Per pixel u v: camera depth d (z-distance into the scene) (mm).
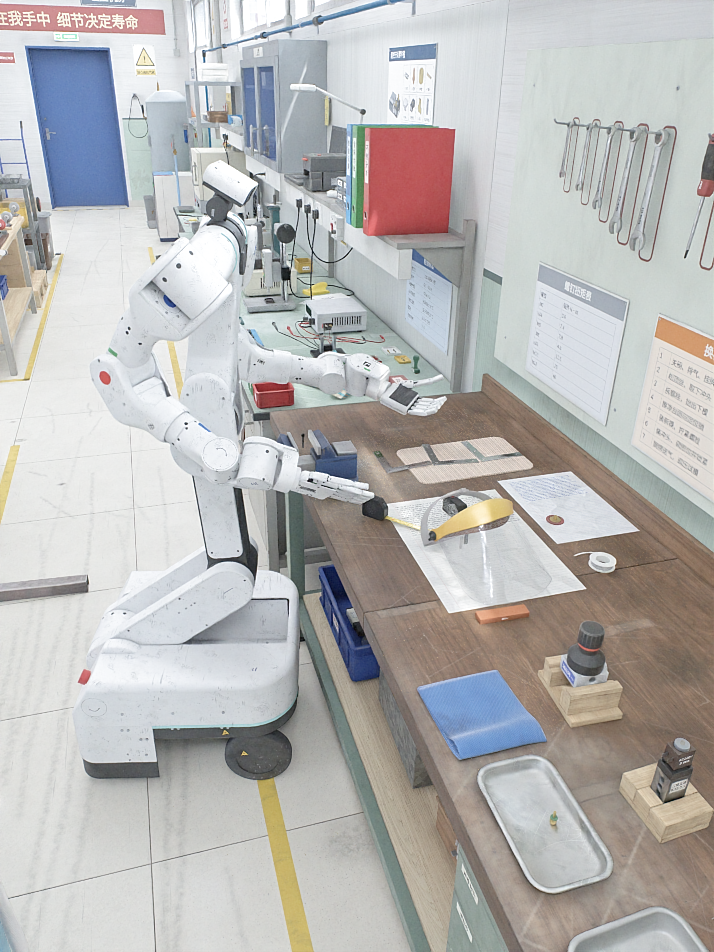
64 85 10400
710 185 1290
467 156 2354
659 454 1564
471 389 2534
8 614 2699
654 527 1640
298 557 2432
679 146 1408
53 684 2392
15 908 1747
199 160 5676
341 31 3466
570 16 1749
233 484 1596
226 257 1468
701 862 961
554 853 968
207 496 1848
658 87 1443
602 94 1612
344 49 3454
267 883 1810
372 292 3480
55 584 2778
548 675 1217
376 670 2153
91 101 10577
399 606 1422
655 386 1551
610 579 1507
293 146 3889
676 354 1478
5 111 10183
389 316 3282
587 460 1865
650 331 1551
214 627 2244
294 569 2449
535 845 978
